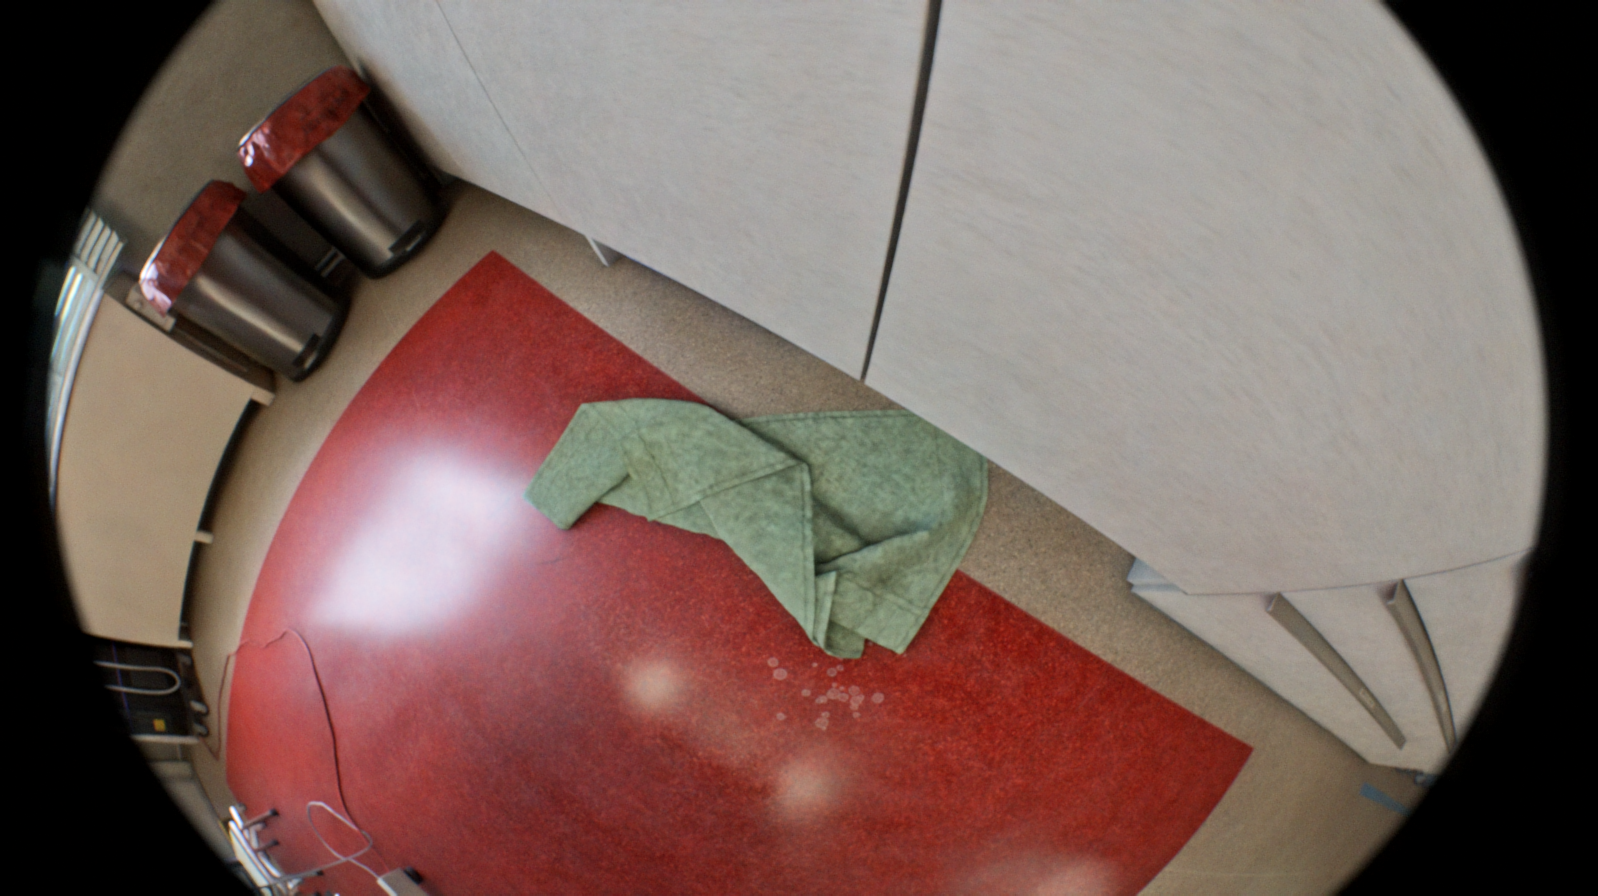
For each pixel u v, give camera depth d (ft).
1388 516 0.268
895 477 1.732
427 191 2.529
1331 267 0.220
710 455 1.715
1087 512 1.167
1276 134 0.173
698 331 2.074
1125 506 0.989
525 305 2.241
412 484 1.815
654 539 1.683
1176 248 0.401
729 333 2.059
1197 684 1.218
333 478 1.849
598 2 0.482
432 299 2.376
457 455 1.872
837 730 1.348
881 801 1.197
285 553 1.621
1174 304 0.471
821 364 1.967
